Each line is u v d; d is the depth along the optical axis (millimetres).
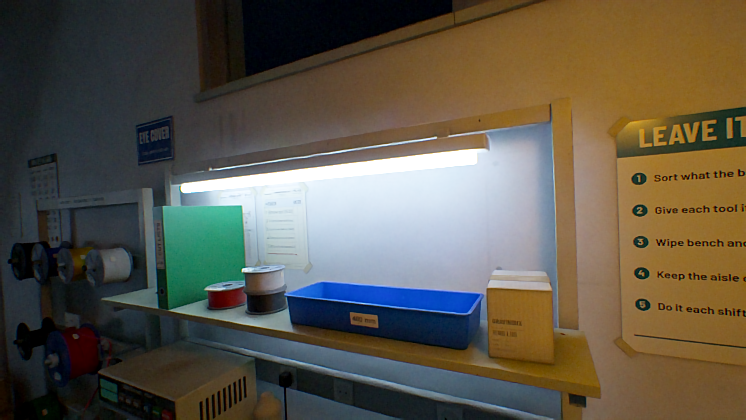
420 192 933
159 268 981
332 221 1075
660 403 702
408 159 808
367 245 1018
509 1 792
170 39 1436
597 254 744
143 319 1616
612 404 741
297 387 1051
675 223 677
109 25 1656
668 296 687
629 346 720
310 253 1121
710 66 648
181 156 1431
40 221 1841
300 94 1117
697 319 667
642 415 717
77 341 1441
